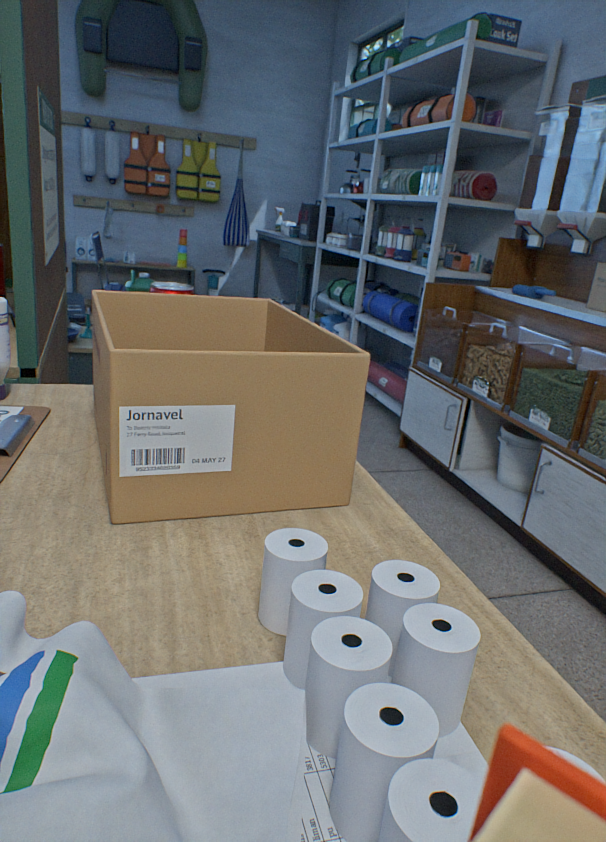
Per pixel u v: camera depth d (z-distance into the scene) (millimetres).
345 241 4371
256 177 5926
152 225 5797
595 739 343
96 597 417
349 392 543
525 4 3161
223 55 5477
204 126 5633
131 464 494
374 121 3868
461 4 3714
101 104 5328
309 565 383
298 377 520
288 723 294
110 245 5748
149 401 482
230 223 5863
